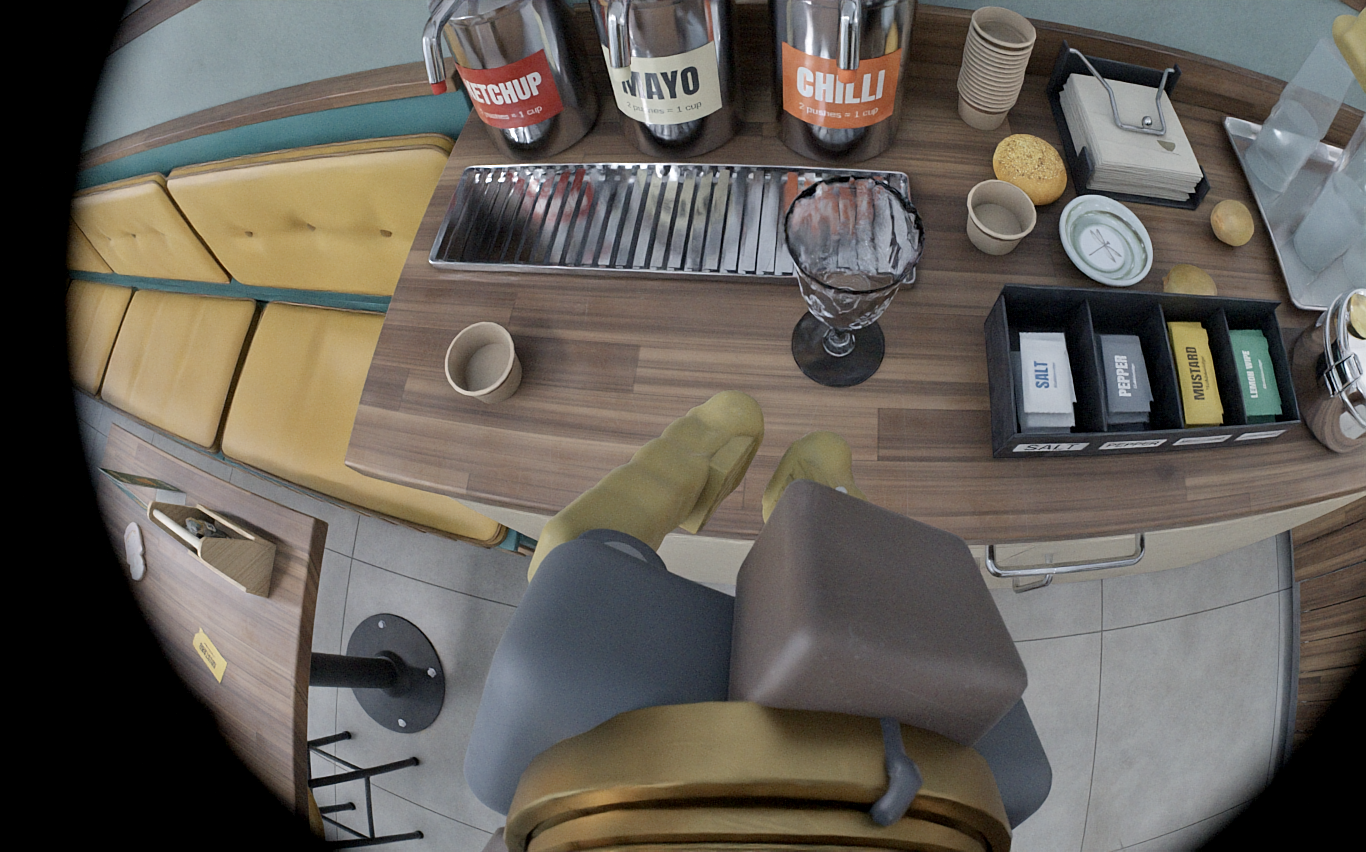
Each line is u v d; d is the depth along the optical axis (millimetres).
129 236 901
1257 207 543
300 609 518
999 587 1079
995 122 582
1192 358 417
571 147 598
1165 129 528
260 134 738
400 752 977
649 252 528
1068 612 1142
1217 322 433
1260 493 391
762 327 492
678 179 556
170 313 1073
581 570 78
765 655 61
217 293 1152
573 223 547
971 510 413
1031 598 1169
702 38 472
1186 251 516
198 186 739
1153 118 544
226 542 465
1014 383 448
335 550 1231
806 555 69
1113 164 516
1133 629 1098
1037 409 412
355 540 1250
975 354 474
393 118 724
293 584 532
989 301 497
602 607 72
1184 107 620
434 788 939
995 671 59
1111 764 933
